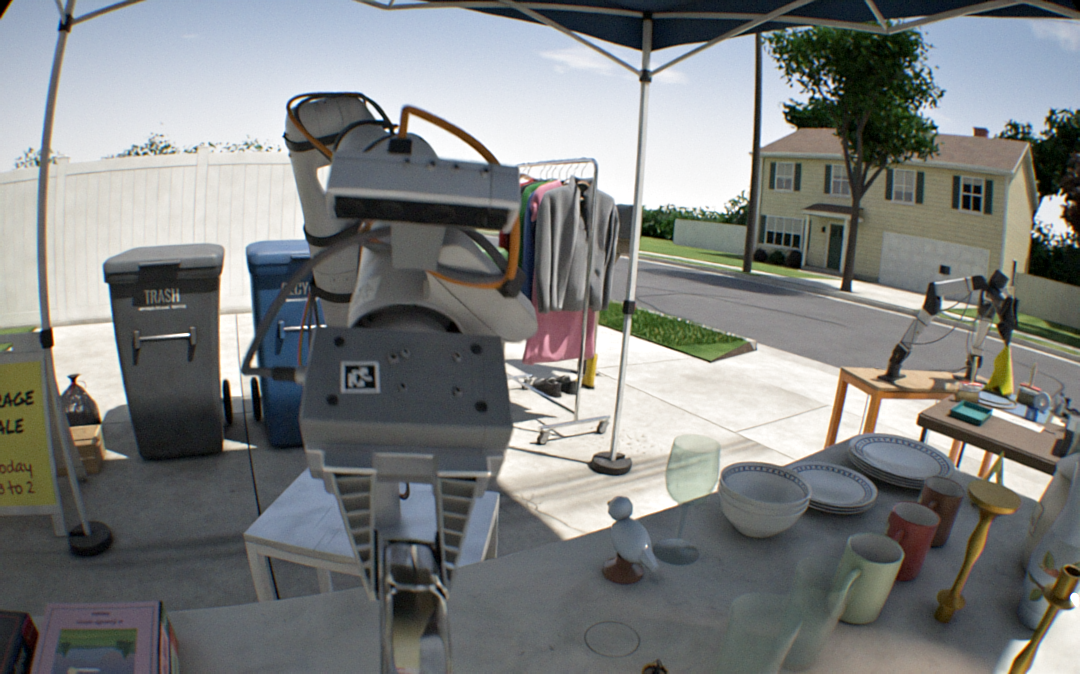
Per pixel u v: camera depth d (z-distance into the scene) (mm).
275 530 887
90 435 2108
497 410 286
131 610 397
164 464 2197
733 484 841
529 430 3135
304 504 992
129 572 1407
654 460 2827
